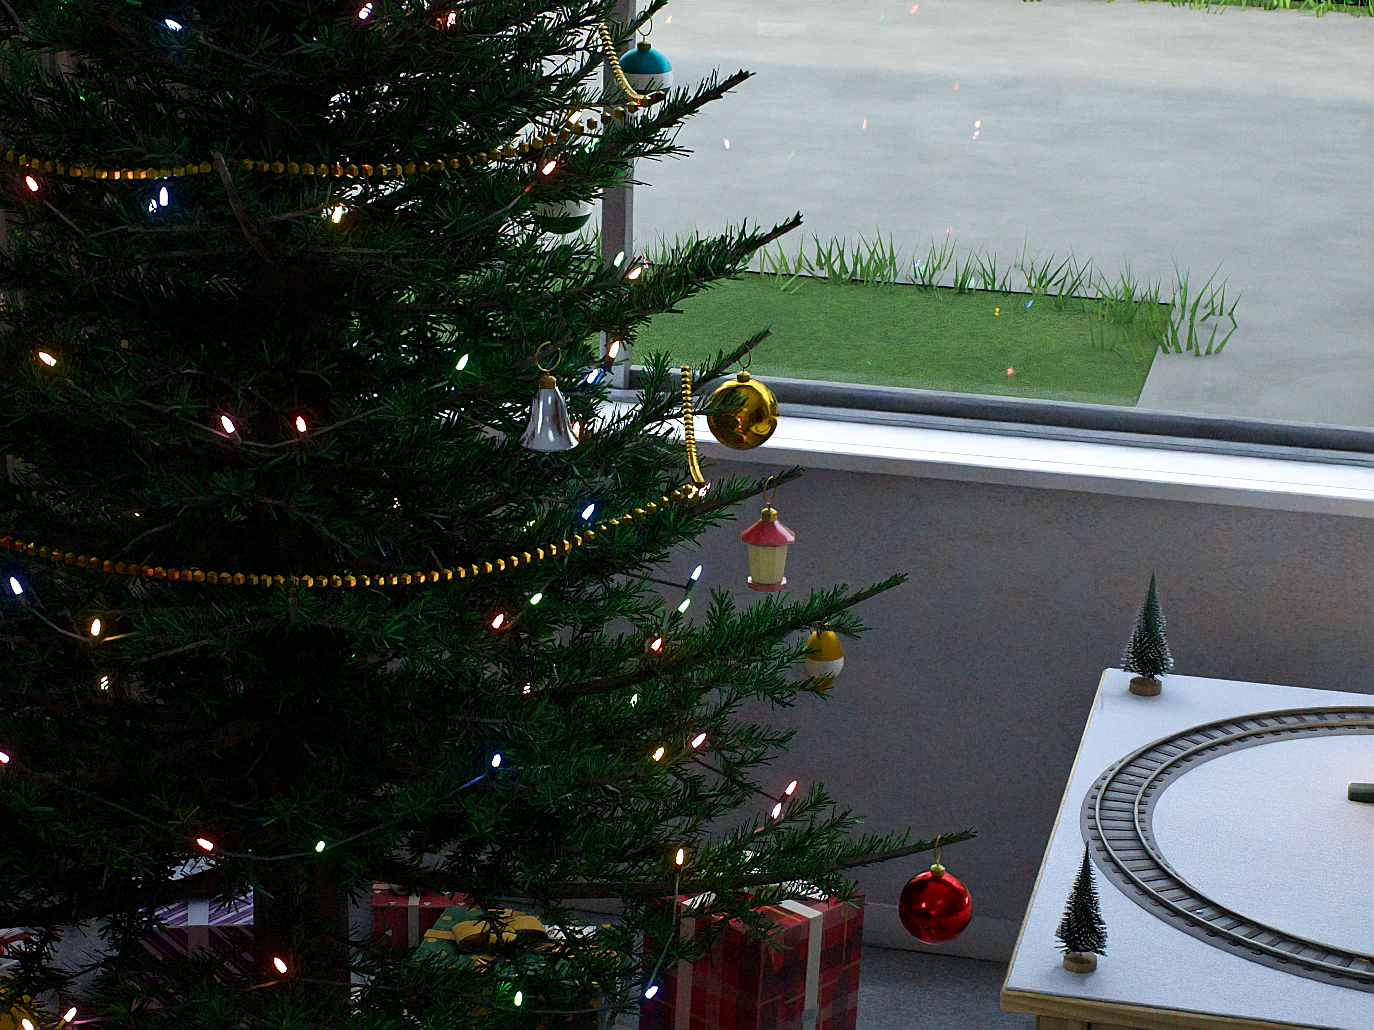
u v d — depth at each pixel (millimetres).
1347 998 2693
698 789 3081
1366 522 3516
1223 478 3533
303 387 2828
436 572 2549
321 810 2743
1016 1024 3624
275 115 2610
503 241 2850
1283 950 2768
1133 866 2926
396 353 2941
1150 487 3526
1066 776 3690
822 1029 3474
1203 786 3116
